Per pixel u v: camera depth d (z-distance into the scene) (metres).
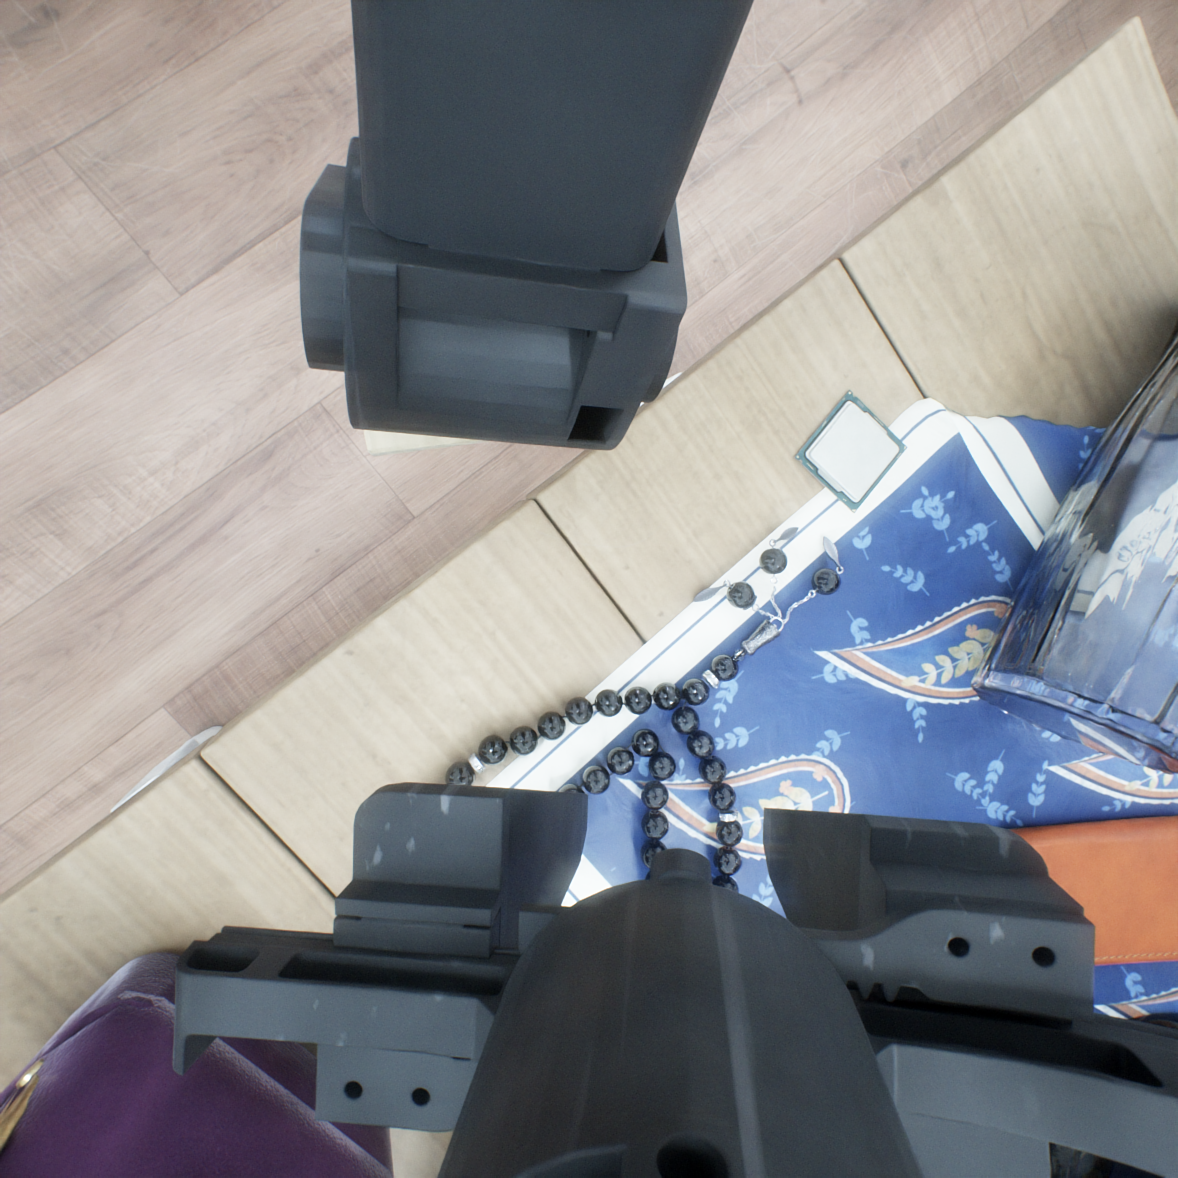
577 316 0.142
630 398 0.165
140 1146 0.230
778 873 0.193
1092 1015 0.122
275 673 1.036
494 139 0.114
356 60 0.109
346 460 1.032
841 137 1.144
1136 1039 0.126
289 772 0.296
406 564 1.060
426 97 0.108
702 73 0.107
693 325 1.120
